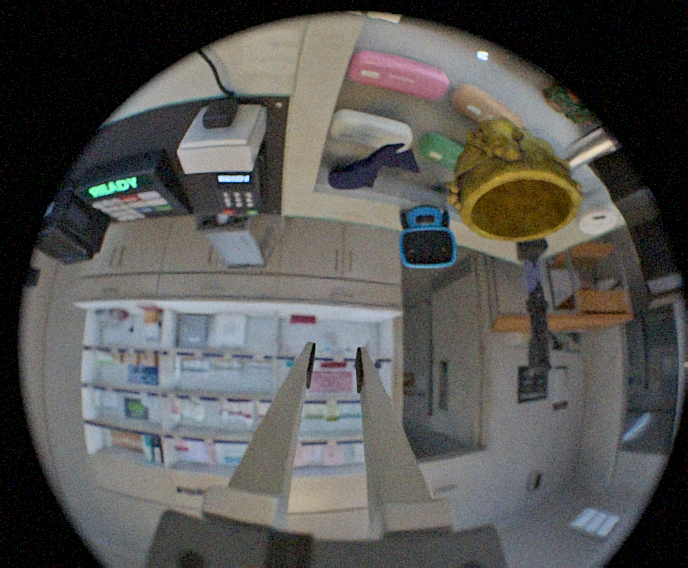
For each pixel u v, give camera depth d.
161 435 1.332
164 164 0.268
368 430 0.105
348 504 1.638
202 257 1.361
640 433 2.560
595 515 1.675
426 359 4.645
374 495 0.078
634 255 1.617
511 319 1.360
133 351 1.324
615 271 2.165
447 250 0.462
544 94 0.135
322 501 1.594
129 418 1.459
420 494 0.072
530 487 2.379
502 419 2.351
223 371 1.543
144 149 0.232
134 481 1.230
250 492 0.063
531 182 0.273
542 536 1.806
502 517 2.298
